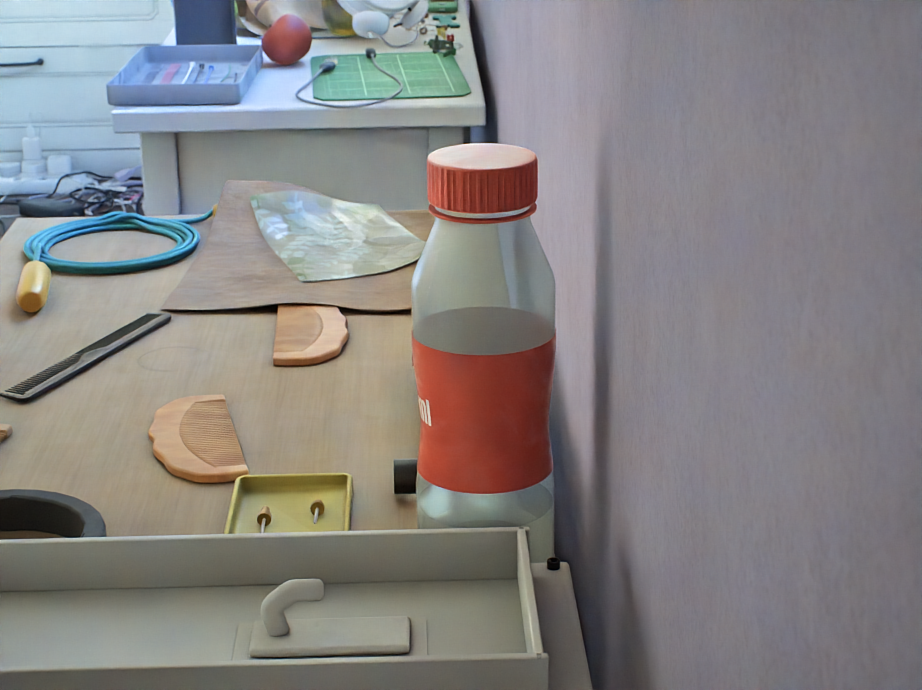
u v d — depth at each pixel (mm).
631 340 758
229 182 1611
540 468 886
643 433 724
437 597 805
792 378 430
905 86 325
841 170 376
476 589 812
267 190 1597
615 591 845
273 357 1247
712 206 542
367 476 1066
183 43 2196
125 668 700
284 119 1927
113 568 813
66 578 814
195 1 2183
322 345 1268
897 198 333
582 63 951
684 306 604
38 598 809
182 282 1430
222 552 811
